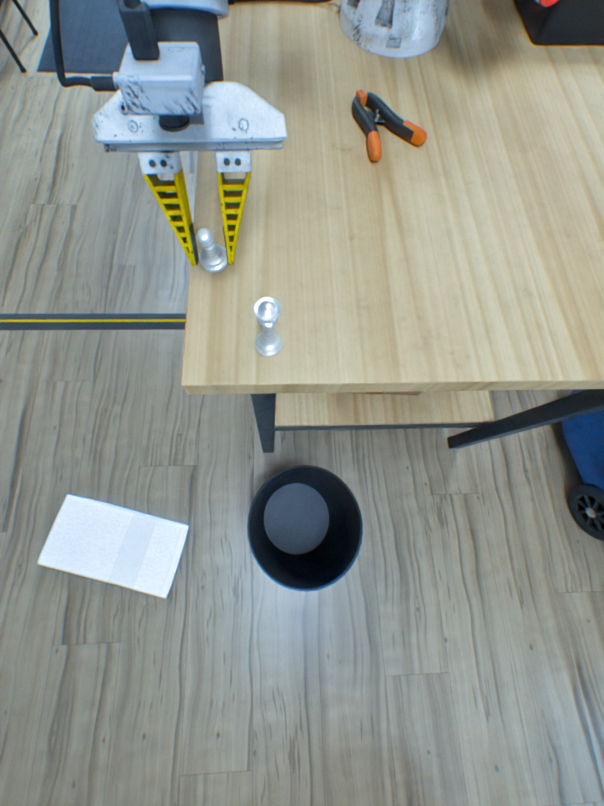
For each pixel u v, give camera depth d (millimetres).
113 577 1032
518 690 1000
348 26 468
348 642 1018
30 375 1229
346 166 402
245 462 1168
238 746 931
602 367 334
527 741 963
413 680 996
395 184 397
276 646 1006
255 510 882
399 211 384
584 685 1011
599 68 482
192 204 1503
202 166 392
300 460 1178
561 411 740
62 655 976
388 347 330
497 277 362
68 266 1377
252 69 448
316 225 373
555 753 958
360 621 1036
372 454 1196
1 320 1281
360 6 444
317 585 785
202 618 1020
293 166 398
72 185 1506
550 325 347
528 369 330
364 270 357
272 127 230
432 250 369
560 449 1232
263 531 1046
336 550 927
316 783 914
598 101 460
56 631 993
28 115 1625
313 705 967
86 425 1182
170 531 1079
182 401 1224
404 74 459
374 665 1003
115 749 917
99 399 1213
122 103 215
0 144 1561
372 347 330
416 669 1004
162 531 1078
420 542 1114
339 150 409
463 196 396
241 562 1072
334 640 1018
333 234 370
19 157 1542
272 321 275
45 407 1195
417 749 946
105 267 1383
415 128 403
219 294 340
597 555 1126
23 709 935
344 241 368
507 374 327
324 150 408
